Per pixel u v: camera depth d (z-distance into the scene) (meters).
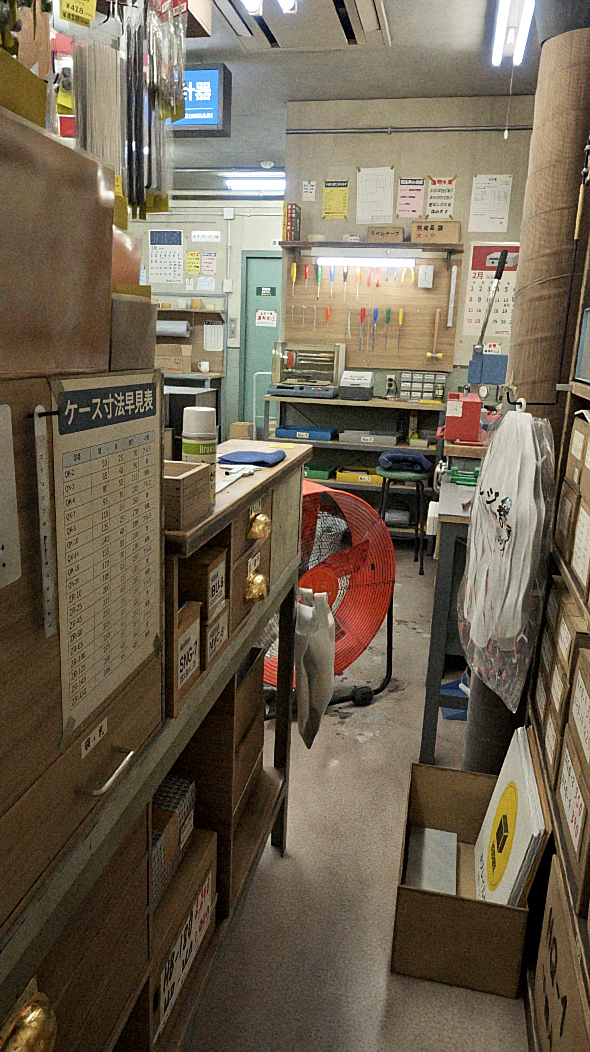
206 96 3.574
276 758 1.720
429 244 4.059
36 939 0.601
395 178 4.206
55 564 0.578
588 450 1.262
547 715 1.467
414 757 2.179
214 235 7.267
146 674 0.788
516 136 4.026
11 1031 0.584
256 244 7.203
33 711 0.566
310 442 4.223
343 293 4.392
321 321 4.458
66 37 1.391
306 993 1.385
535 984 1.323
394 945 1.420
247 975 1.418
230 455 1.279
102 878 0.738
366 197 4.261
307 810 1.915
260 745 1.670
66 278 0.558
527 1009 1.339
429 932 1.397
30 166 0.492
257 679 1.598
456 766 2.142
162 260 7.437
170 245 7.384
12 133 0.468
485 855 1.653
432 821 1.816
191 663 0.929
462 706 2.055
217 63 3.523
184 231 7.324
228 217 7.157
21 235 0.494
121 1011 0.825
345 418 4.588
